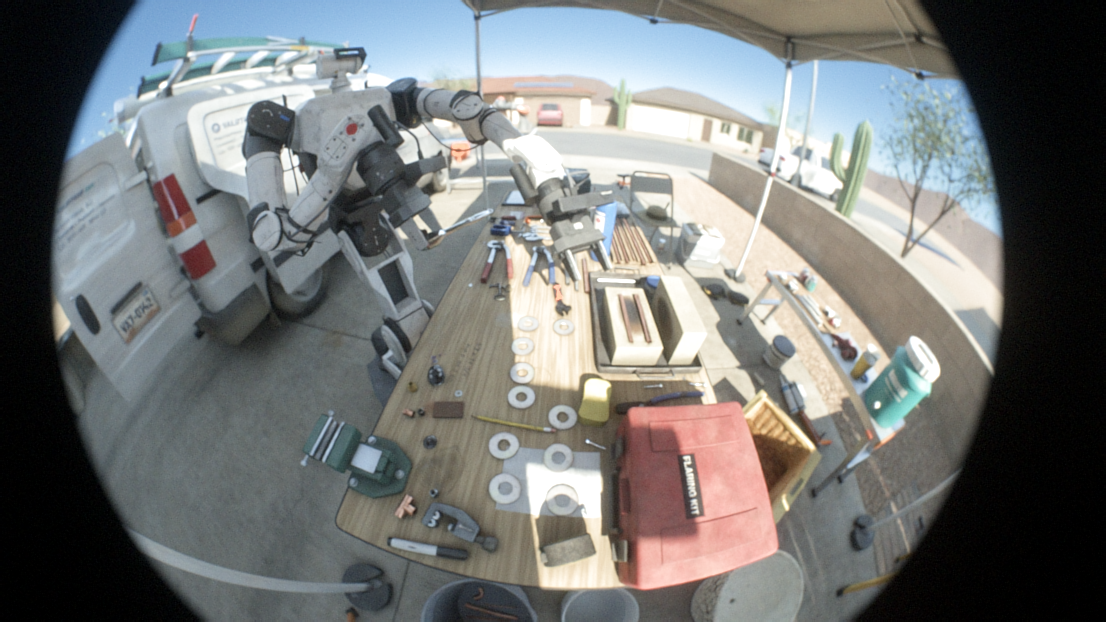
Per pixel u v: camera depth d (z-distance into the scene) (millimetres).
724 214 3622
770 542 169
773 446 882
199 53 422
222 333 973
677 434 361
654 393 541
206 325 945
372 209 691
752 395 1177
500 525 330
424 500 356
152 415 585
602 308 785
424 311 876
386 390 1136
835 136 2615
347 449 352
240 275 1102
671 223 2013
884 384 417
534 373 600
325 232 1683
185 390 913
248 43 729
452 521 330
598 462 424
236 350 1362
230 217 993
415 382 573
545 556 258
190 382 986
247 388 1128
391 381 1182
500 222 1284
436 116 671
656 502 276
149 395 682
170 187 567
